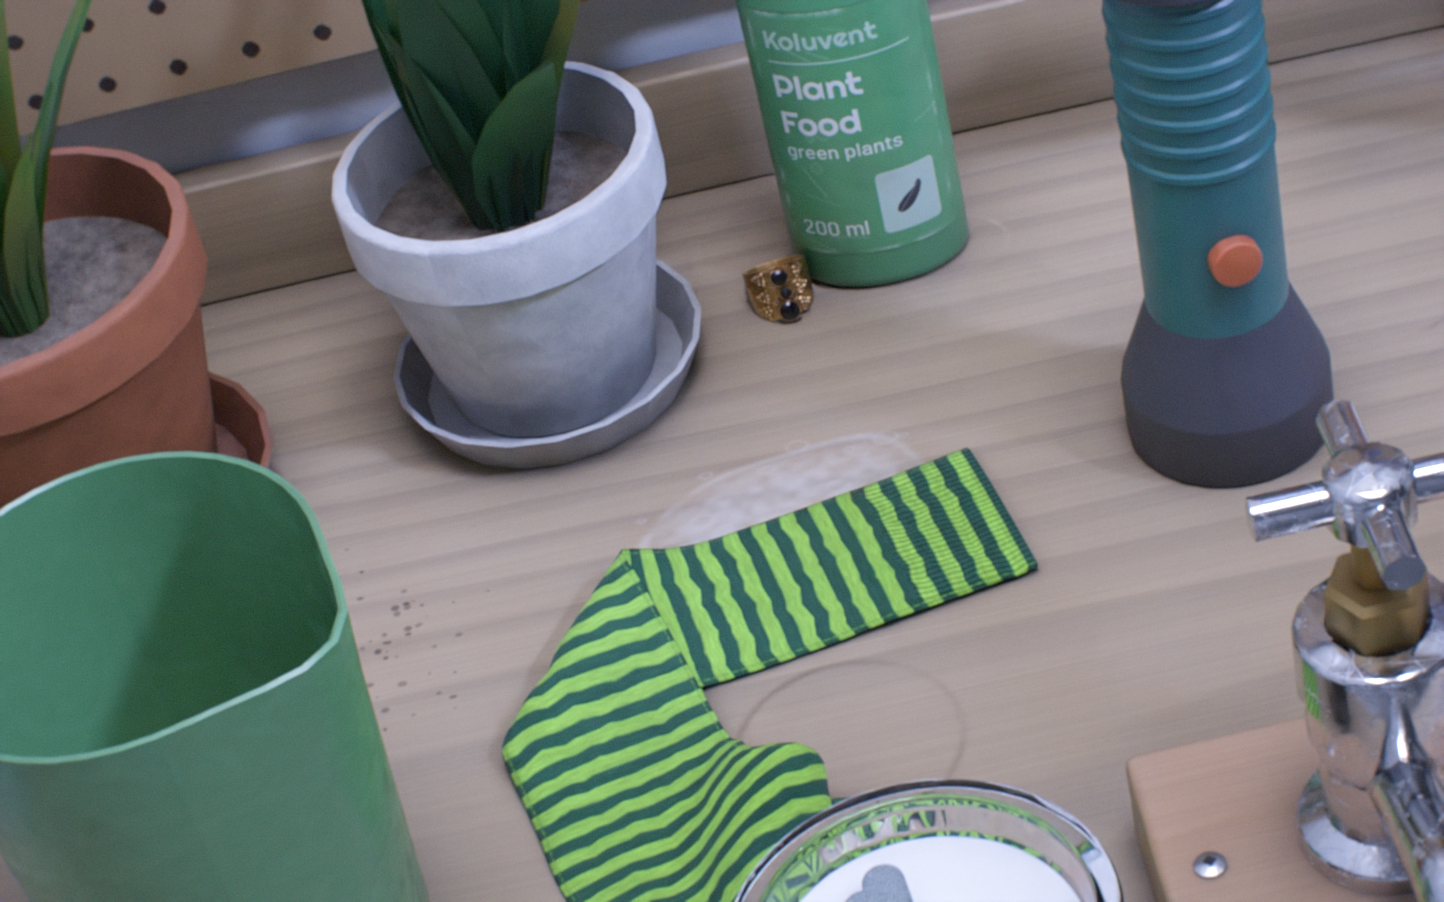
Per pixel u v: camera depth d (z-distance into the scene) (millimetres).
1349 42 1056
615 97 957
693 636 883
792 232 1002
